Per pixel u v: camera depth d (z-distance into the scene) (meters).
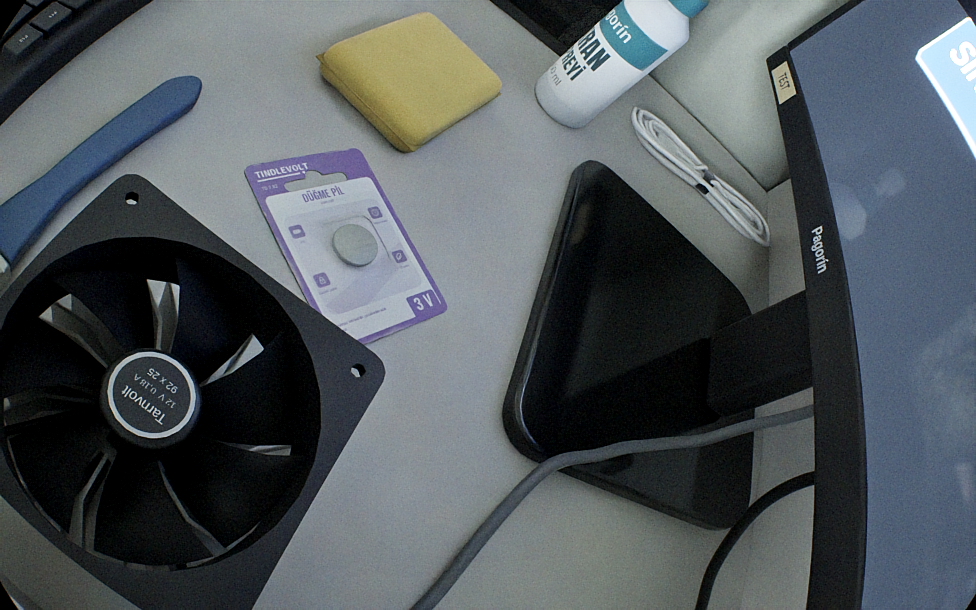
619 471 0.273
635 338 0.319
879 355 0.201
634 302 0.331
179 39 0.240
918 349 0.186
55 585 0.133
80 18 0.189
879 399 0.191
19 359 0.118
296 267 0.232
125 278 0.148
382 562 0.204
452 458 0.240
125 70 0.217
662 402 0.311
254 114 0.250
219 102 0.241
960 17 0.219
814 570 0.171
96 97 0.205
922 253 0.204
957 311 0.176
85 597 0.138
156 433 0.124
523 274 0.307
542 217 0.334
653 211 0.384
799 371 0.286
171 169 0.216
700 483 0.303
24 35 0.163
